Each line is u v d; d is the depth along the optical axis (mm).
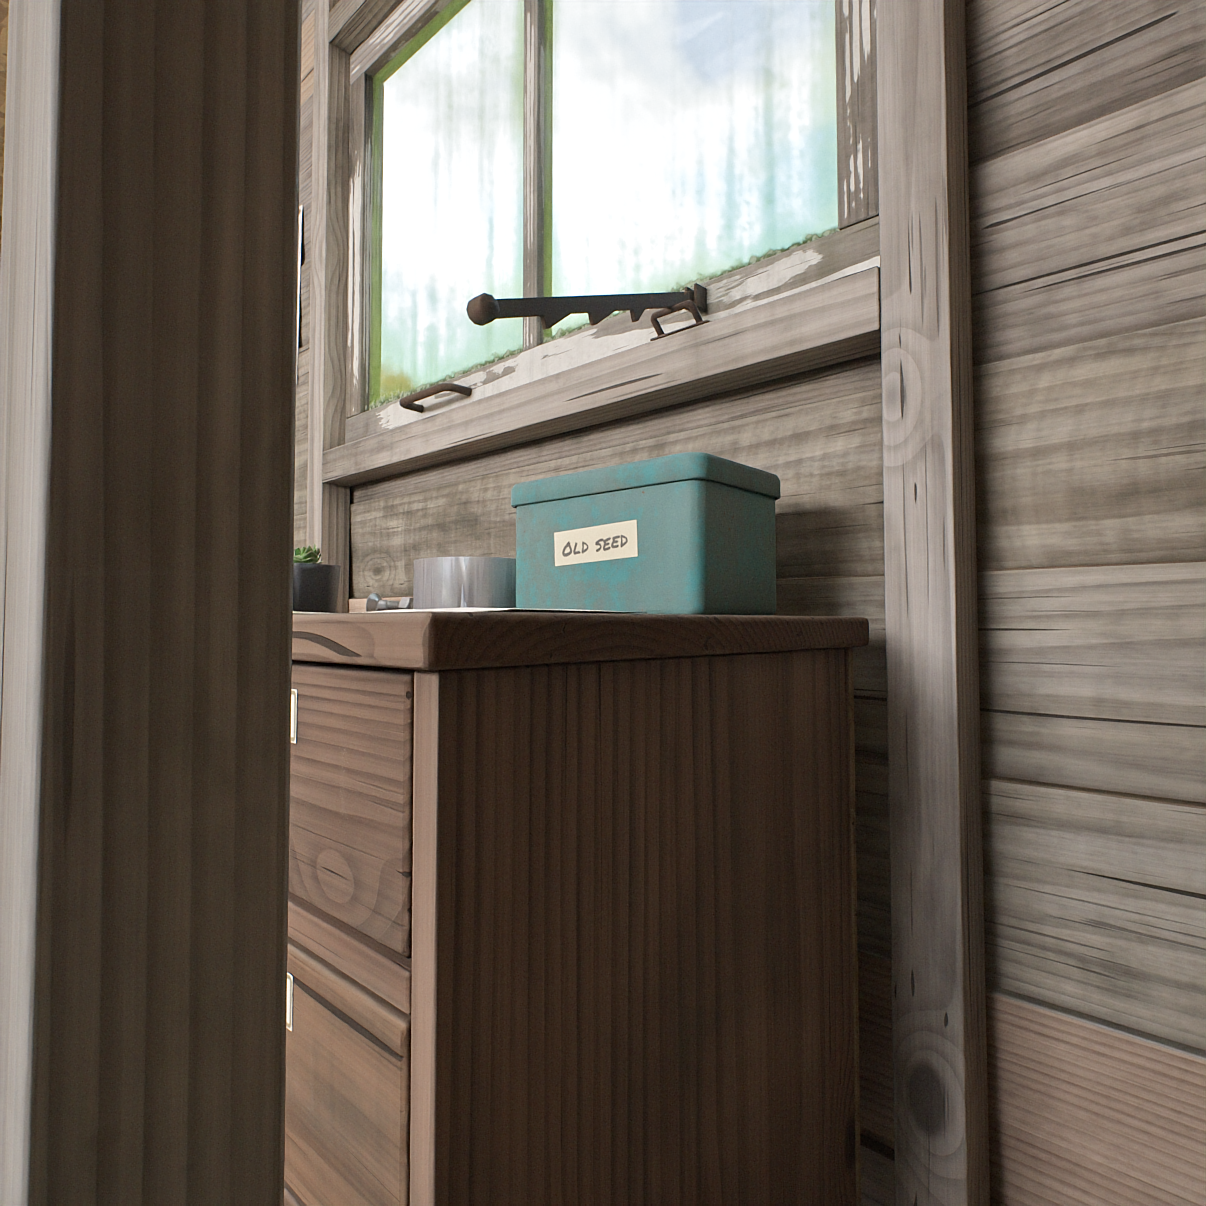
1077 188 465
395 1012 277
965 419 487
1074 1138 454
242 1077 112
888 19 503
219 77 114
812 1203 443
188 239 110
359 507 1064
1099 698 452
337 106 1085
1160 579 429
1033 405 478
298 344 1232
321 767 316
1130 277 448
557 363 769
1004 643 487
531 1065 287
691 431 663
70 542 98
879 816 539
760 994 407
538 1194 288
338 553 1067
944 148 476
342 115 1090
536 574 544
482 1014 270
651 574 474
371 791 288
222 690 112
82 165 100
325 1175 304
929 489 476
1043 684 472
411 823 272
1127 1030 437
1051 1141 463
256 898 114
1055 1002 466
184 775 107
